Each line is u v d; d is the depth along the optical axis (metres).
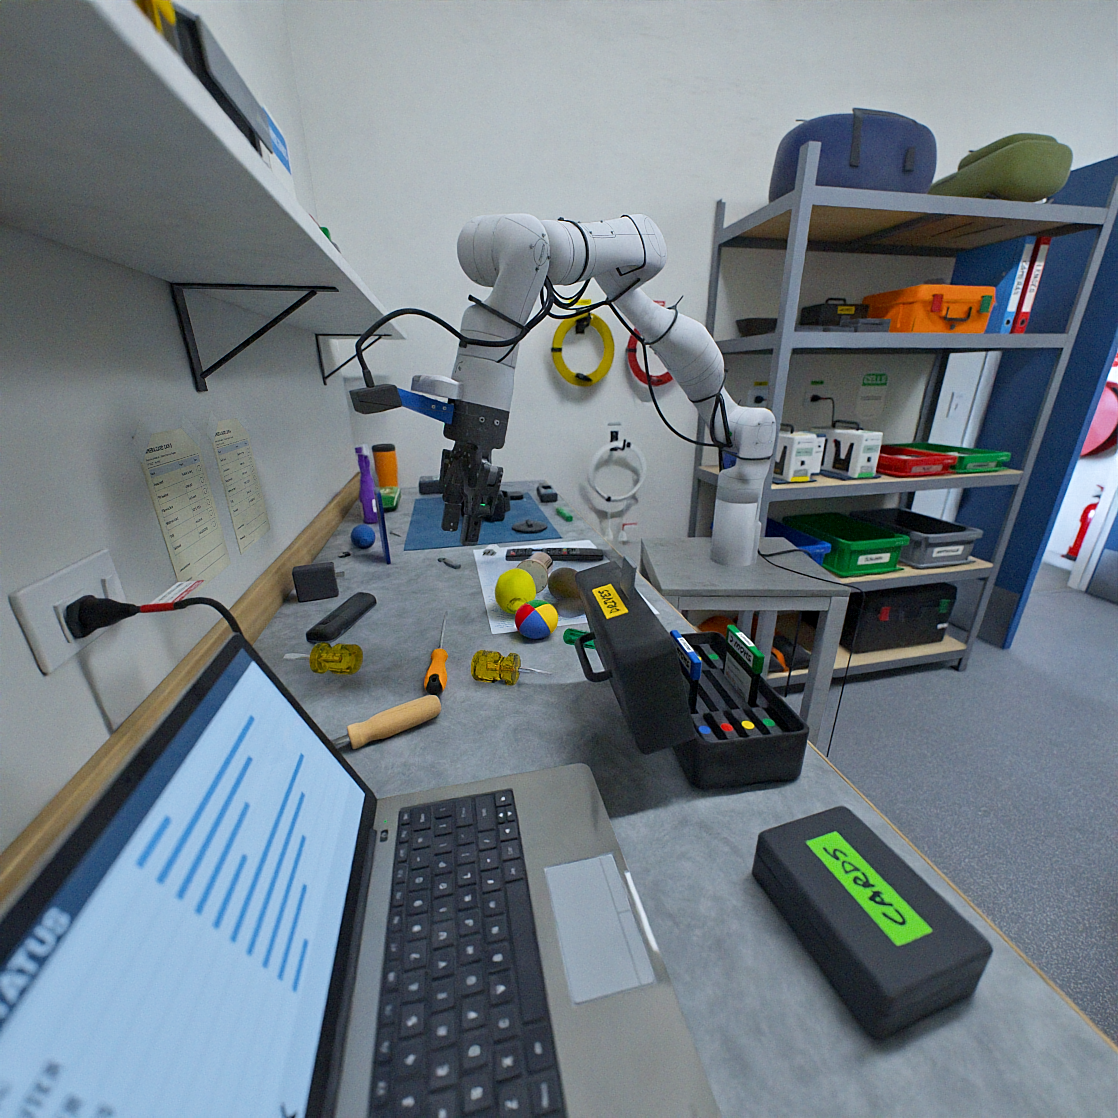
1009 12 1.808
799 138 1.487
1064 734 1.843
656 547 1.187
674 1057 0.288
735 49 1.661
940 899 0.340
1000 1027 0.310
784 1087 0.285
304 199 1.422
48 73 0.212
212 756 0.303
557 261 0.583
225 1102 0.221
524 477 2.008
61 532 0.443
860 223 1.708
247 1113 0.228
